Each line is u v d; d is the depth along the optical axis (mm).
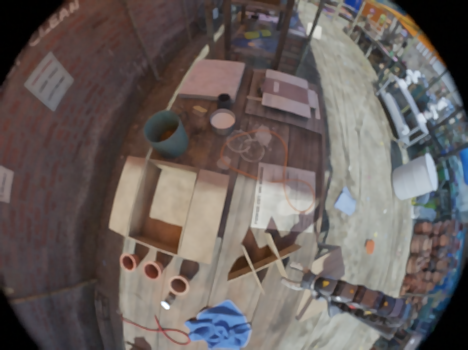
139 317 505
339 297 255
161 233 595
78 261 992
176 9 1197
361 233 1321
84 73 666
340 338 1009
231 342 460
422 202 1289
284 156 665
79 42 411
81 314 806
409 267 1038
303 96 679
